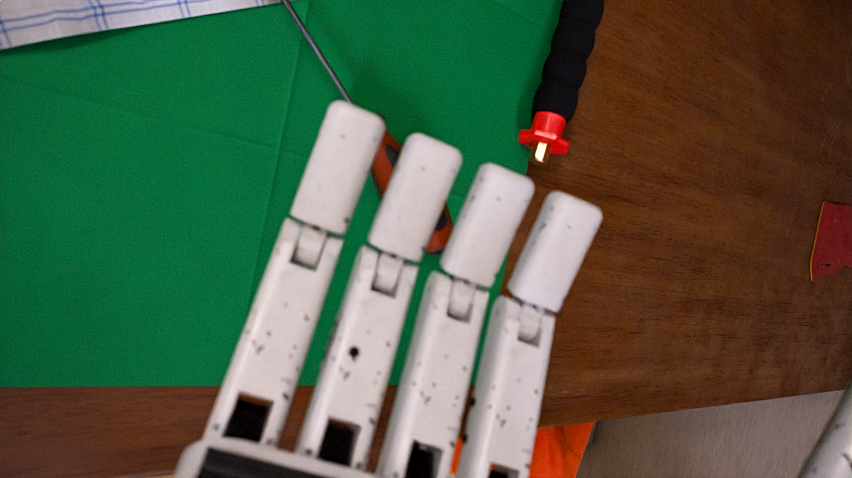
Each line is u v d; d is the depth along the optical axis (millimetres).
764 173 507
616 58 369
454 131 301
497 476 138
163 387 234
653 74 394
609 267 396
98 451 223
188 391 240
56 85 198
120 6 204
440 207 139
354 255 277
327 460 123
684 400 483
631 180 396
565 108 312
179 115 222
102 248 213
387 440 136
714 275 482
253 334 125
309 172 132
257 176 244
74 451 218
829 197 598
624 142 386
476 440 138
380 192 264
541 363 146
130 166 215
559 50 316
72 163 204
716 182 462
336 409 127
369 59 266
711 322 491
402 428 131
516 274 151
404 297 139
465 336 141
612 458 1322
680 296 455
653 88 396
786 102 512
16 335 202
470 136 308
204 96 227
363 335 133
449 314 148
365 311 135
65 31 194
